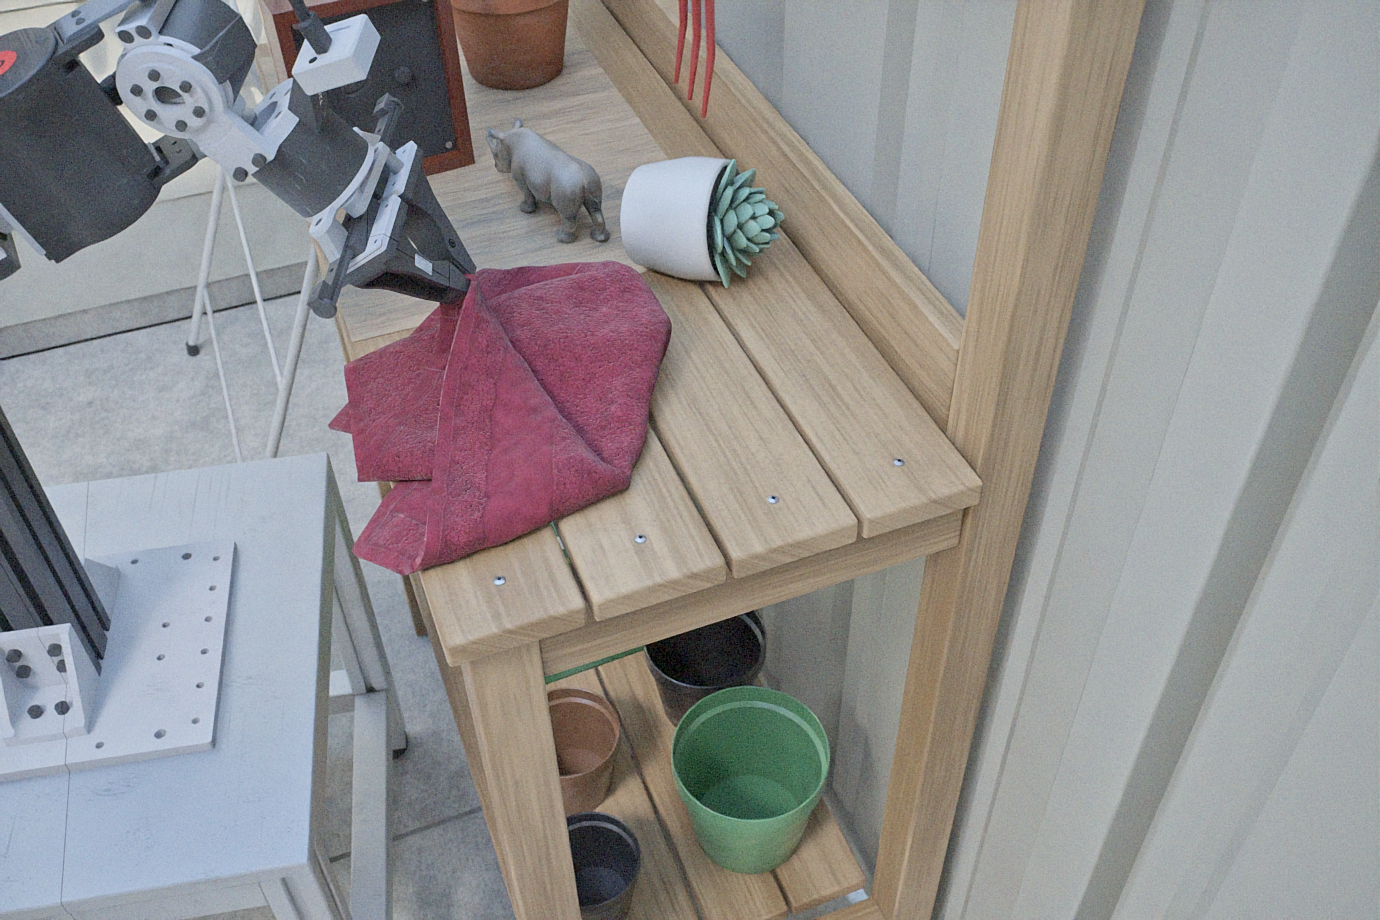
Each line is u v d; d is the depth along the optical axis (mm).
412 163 754
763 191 873
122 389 2068
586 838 1166
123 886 937
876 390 821
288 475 1242
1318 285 543
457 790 1531
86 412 2029
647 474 768
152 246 2098
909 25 864
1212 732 729
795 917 1411
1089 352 745
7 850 959
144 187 674
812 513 743
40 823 974
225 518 1202
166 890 940
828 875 1187
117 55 1889
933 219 889
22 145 628
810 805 1113
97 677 1053
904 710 994
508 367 776
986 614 879
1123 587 744
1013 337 704
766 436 791
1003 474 782
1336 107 509
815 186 887
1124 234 688
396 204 730
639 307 829
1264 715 682
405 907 1426
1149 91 635
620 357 799
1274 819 697
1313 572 617
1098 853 862
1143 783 813
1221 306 602
